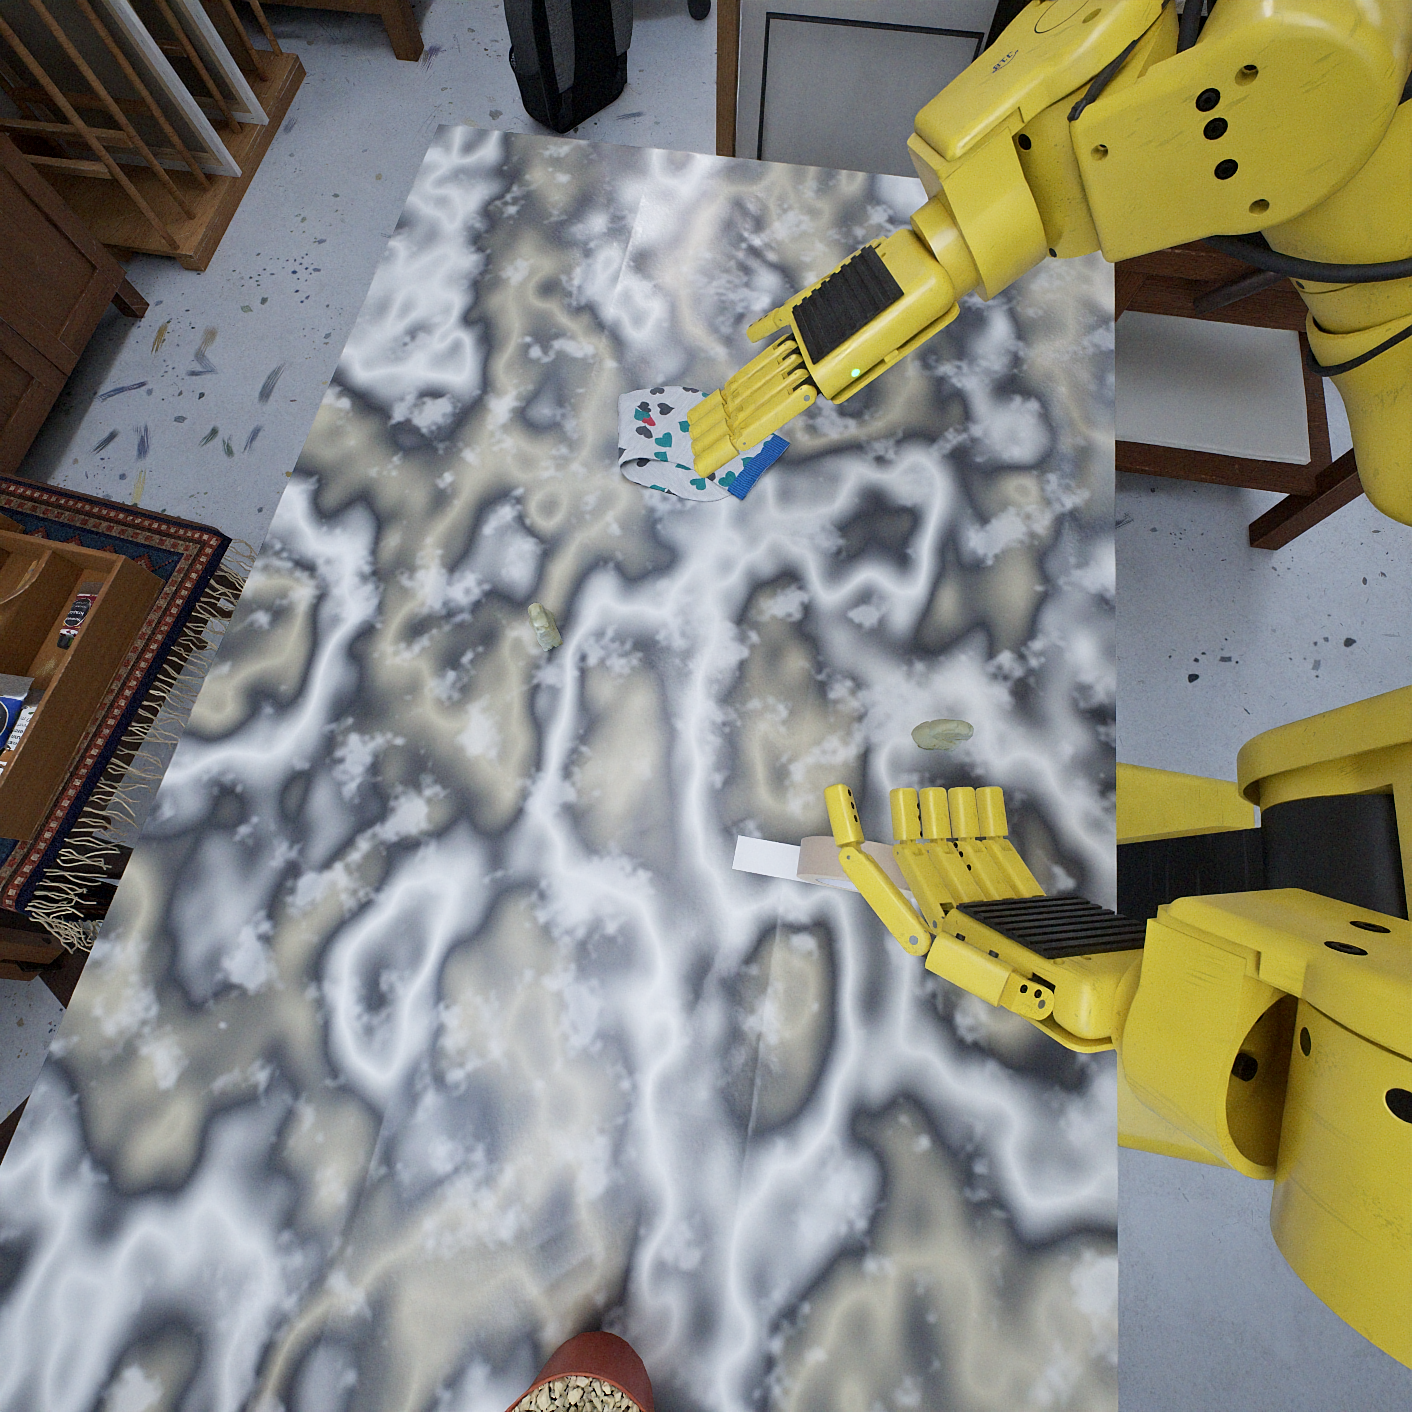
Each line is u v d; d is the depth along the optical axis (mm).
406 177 1907
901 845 376
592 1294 452
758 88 1503
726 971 512
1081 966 274
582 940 519
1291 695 1423
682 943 518
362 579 614
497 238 737
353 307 1768
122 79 1657
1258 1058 255
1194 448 1393
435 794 555
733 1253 458
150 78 1643
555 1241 461
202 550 881
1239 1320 1106
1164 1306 1113
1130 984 258
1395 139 272
